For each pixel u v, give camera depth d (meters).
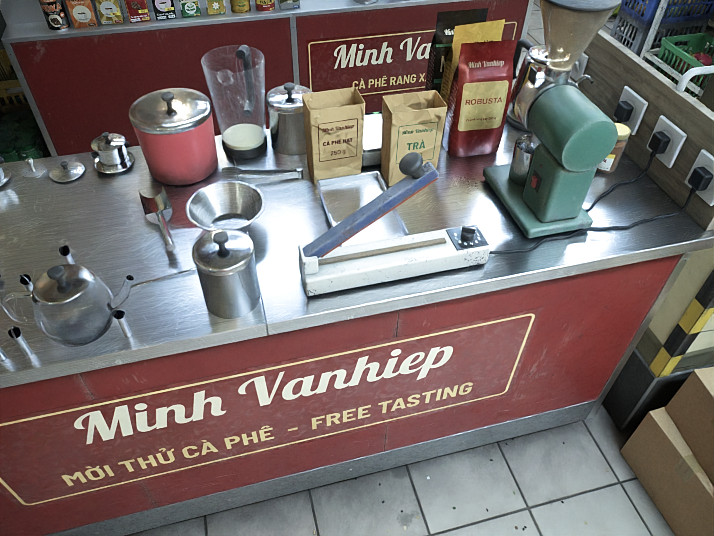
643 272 1.260
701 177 1.137
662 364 1.565
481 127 1.318
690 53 3.340
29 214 1.204
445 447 1.627
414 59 2.615
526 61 1.381
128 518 1.433
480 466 1.721
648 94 1.282
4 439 1.088
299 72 2.515
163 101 1.233
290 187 1.281
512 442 1.778
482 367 1.367
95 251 1.128
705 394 1.431
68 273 0.929
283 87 1.339
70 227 1.177
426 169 0.946
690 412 1.493
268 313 1.021
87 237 1.156
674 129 1.214
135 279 1.076
